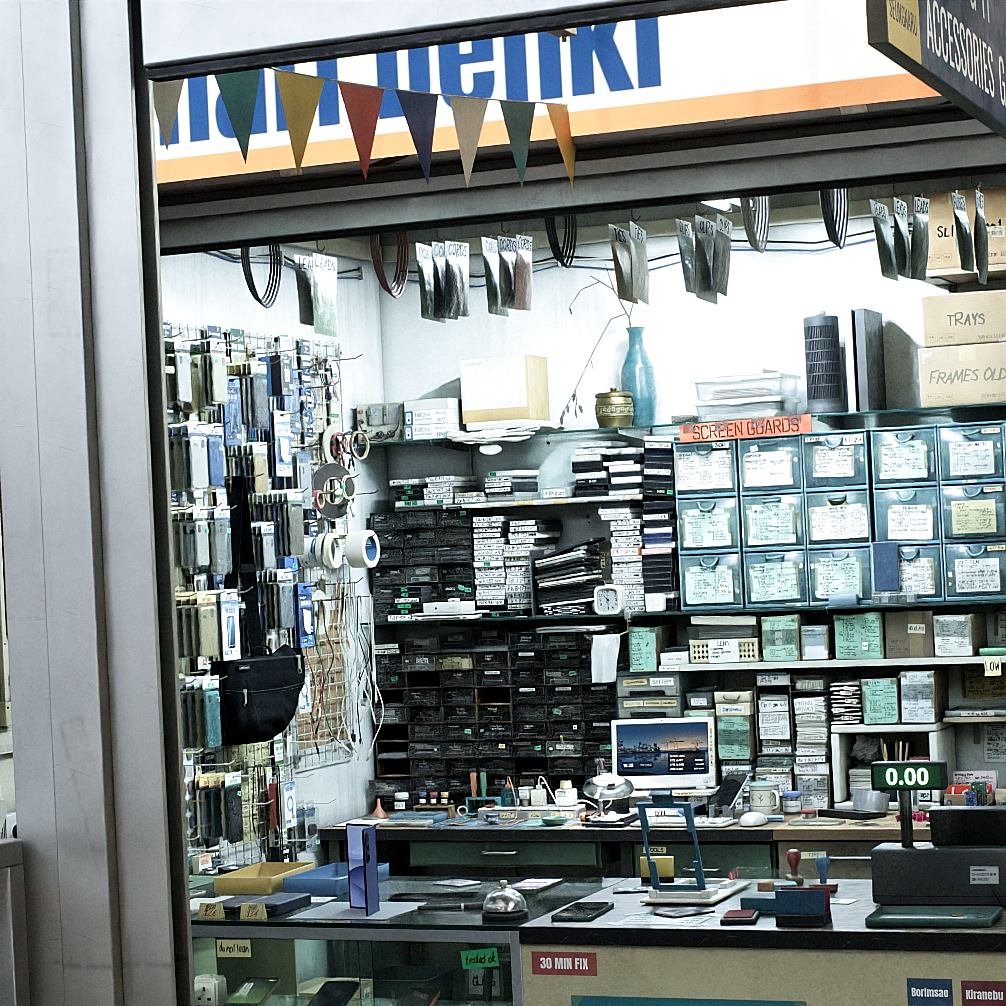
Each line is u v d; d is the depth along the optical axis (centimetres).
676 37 402.4
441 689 768.0
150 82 192.3
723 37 399.4
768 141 402.9
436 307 569.8
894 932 405.7
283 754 717.9
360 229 435.8
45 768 192.8
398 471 797.2
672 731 724.9
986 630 718.5
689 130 402.1
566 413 775.1
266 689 679.4
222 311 701.1
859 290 739.4
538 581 751.0
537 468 779.0
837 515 716.7
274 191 437.6
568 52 409.5
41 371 191.2
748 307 752.5
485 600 763.4
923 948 403.9
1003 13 304.6
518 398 757.7
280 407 717.1
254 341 718.1
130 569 189.8
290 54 185.2
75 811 190.3
